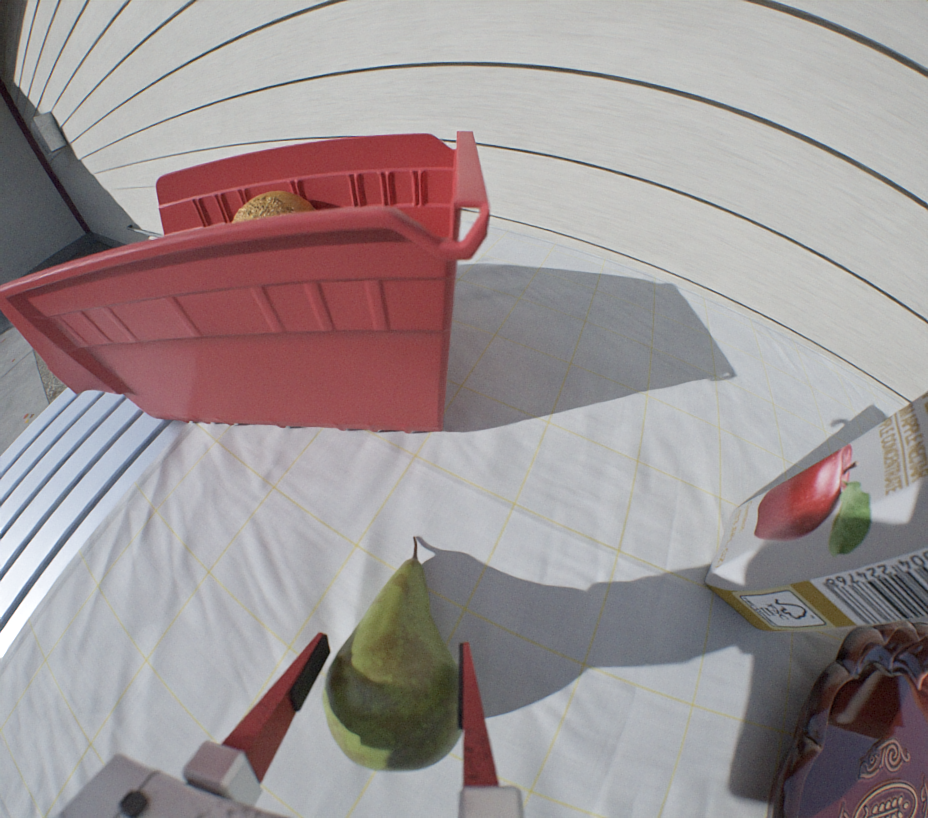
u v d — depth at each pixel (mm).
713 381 252
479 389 242
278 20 449
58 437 210
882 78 143
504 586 160
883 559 59
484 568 166
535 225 606
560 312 302
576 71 364
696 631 137
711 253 457
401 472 201
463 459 207
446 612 152
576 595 156
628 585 157
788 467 197
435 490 194
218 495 186
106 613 132
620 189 474
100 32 553
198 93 678
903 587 54
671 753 101
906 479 57
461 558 170
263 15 439
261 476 196
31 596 126
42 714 86
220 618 142
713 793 85
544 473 201
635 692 123
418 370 152
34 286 87
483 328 284
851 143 217
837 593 77
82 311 108
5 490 170
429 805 95
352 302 115
